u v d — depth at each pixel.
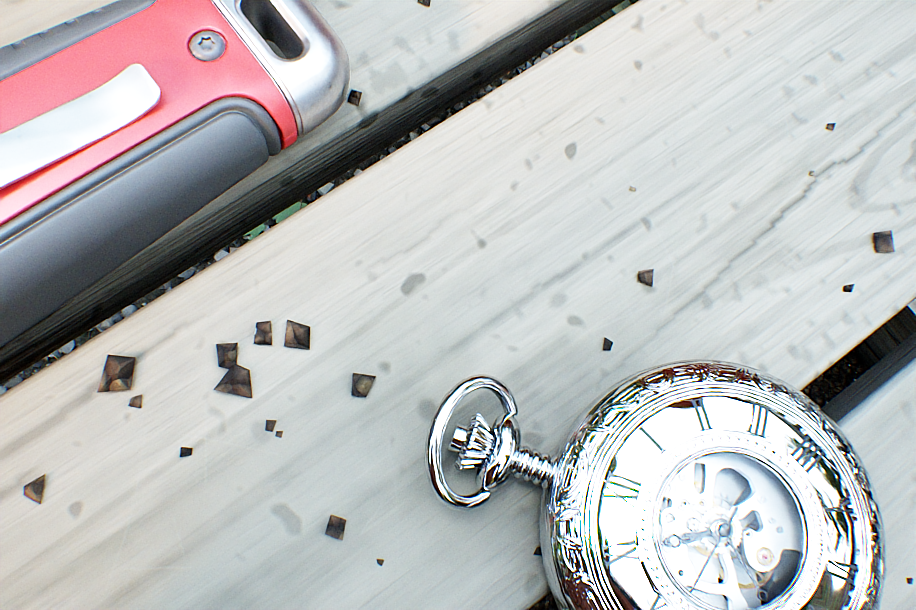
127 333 0.129
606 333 0.137
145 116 0.117
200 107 0.119
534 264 0.139
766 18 0.156
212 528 0.123
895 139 0.151
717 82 0.151
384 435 0.129
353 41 0.146
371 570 0.124
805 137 0.150
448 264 0.137
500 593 0.125
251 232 0.965
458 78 0.154
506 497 0.128
